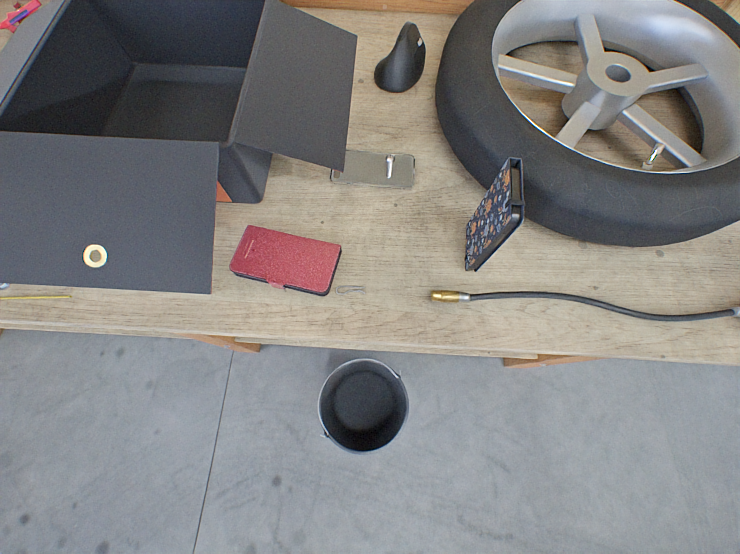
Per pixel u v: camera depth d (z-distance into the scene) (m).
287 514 1.112
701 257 0.477
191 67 0.594
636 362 1.300
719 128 0.494
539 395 1.254
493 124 0.428
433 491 1.139
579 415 1.229
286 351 1.305
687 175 0.400
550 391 1.259
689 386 1.270
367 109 0.573
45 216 0.374
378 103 0.578
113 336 1.320
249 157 0.434
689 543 1.093
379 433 1.136
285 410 1.228
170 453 1.174
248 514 1.111
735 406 1.246
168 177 0.371
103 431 1.198
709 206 0.388
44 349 1.300
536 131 0.420
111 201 0.372
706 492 1.145
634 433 1.209
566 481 1.153
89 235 0.373
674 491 1.146
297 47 0.465
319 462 1.168
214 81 0.584
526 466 1.168
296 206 0.501
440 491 1.139
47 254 0.374
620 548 1.087
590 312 0.446
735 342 0.433
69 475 1.148
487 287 0.458
